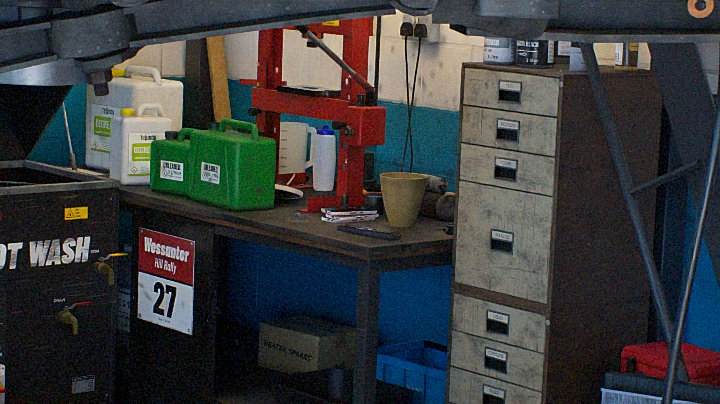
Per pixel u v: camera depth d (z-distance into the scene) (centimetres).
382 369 620.5
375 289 550.6
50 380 624.6
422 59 656.8
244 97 736.1
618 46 542.5
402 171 638.1
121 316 685.1
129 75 684.6
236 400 620.1
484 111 545.1
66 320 617.0
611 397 424.8
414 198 578.7
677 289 566.6
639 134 545.0
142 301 637.5
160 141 634.9
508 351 544.0
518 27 124.3
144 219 633.9
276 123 648.8
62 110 709.1
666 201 557.7
